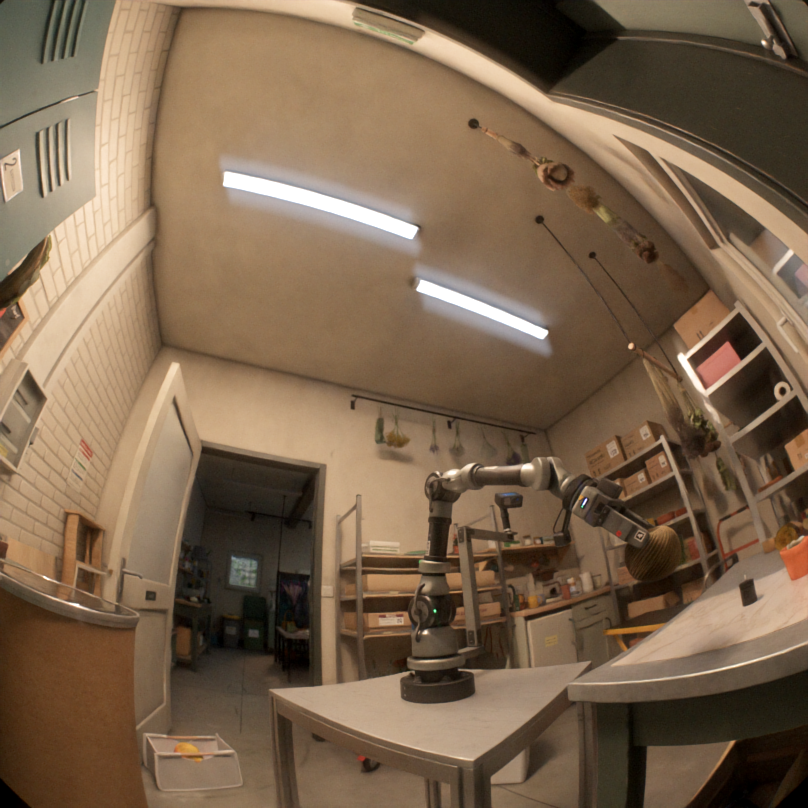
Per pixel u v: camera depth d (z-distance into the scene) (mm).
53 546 989
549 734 1133
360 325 2559
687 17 152
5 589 276
